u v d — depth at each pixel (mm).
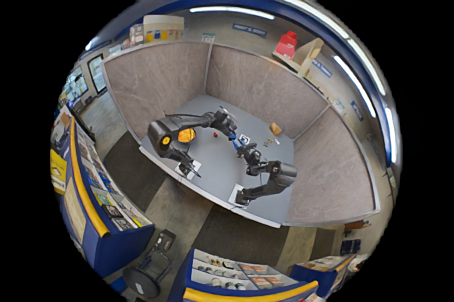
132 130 503
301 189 636
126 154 1221
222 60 757
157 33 717
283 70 612
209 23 1542
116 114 1525
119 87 263
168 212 1053
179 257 760
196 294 141
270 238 1131
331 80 1544
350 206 188
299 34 890
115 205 532
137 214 805
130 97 374
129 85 318
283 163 282
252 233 1146
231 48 623
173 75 586
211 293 188
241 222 1207
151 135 246
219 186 635
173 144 703
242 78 850
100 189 438
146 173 1205
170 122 279
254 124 1056
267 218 585
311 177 589
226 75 885
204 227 1072
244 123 1019
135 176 1123
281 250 1018
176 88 715
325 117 620
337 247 912
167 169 603
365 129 1430
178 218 1052
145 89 447
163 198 1125
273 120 1069
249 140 908
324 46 647
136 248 451
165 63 441
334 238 1119
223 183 652
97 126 1171
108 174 857
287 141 1073
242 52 627
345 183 279
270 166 330
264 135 1004
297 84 642
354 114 1596
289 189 745
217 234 1060
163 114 760
